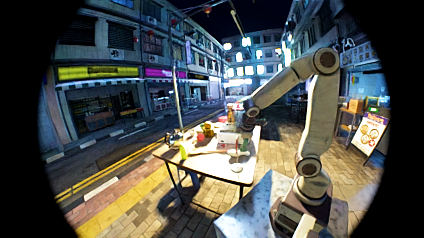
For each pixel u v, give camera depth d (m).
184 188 1.210
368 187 0.532
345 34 2.046
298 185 0.288
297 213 0.229
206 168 0.544
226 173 0.494
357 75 2.382
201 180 1.341
